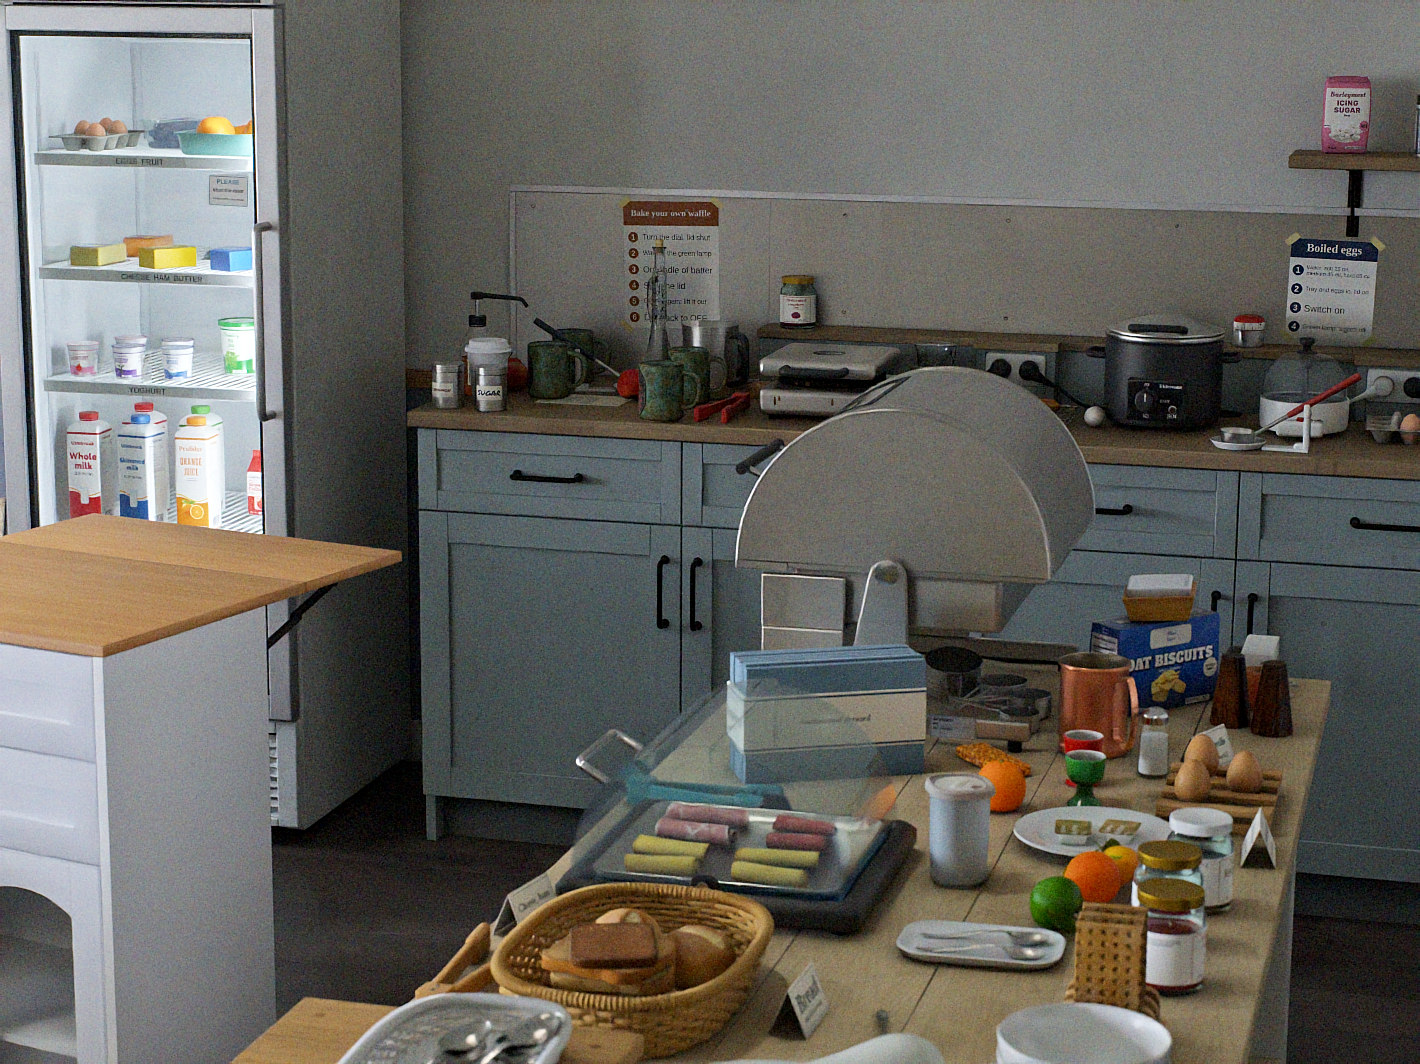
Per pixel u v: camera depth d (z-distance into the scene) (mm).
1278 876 3136
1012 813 3362
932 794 3072
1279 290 5631
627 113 5928
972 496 3593
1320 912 5345
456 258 6093
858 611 3691
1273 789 3374
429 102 6041
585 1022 2583
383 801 6036
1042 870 3152
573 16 5919
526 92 5979
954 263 5798
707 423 5437
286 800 5690
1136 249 5692
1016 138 5718
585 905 2863
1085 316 5746
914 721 3506
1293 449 5156
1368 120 5423
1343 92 5416
